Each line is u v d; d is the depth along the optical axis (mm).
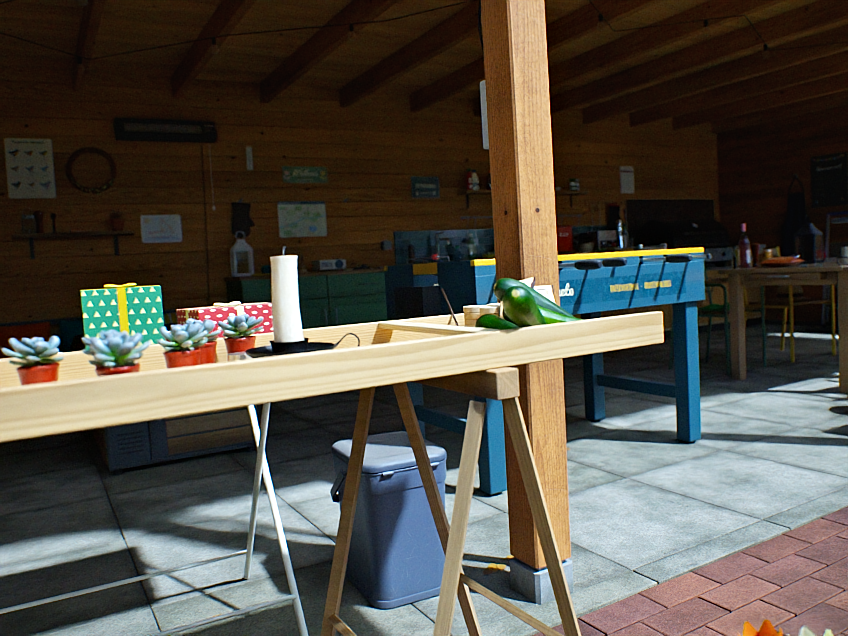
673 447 3152
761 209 7959
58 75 4898
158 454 3299
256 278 5177
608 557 2038
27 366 959
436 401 4582
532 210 1741
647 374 5113
